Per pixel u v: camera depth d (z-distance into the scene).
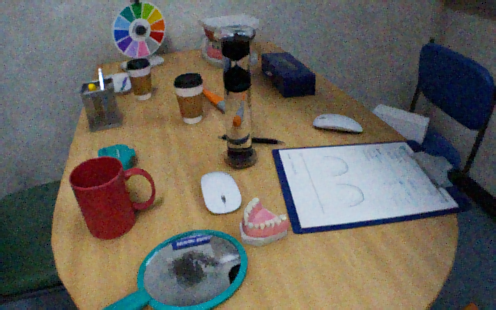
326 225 0.489
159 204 0.547
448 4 1.500
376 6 1.443
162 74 1.087
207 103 0.873
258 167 0.626
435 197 0.521
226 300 0.392
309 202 0.532
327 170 0.602
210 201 0.526
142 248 0.466
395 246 0.447
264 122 0.774
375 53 1.574
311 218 0.501
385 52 1.586
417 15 1.523
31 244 0.798
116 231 0.477
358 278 0.407
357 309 0.369
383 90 1.704
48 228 0.852
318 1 1.363
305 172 0.599
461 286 1.157
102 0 1.131
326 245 0.460
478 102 0.978
